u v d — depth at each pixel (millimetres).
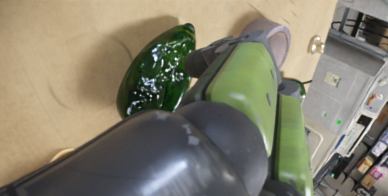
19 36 142
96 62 194
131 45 208
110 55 199
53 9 148
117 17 184
